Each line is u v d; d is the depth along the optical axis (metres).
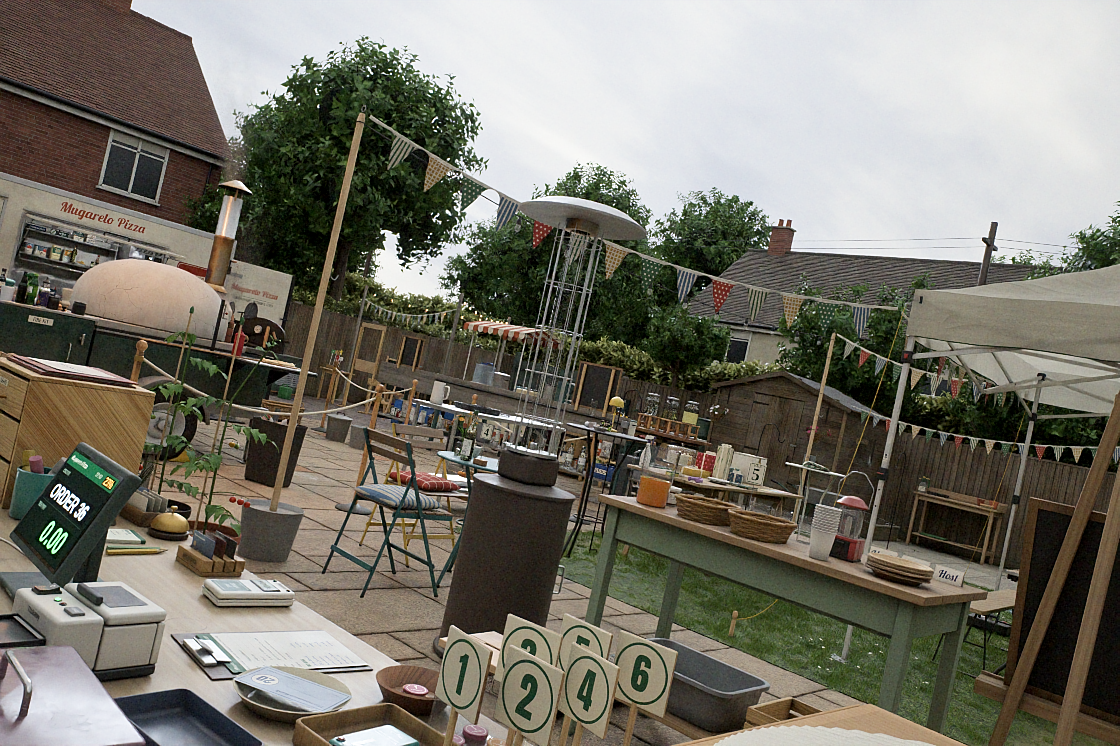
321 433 11.496
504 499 3.673
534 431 8.415
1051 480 13.496
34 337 6.306
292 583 4.356
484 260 49.801
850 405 14.291
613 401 6.611
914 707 4.583
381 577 4.849
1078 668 2.208
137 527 1.838
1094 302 4.859
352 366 17.051
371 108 20.007
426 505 4.622
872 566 2.636
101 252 13.361
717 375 24.929
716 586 6.781
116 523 1.833
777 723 0.500
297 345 17.673
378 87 19.931
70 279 13.103
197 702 1.025
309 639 1.375
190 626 1.332
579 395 10.599
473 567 3.702
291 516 4.665
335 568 4.825
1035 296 5.087
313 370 18.026
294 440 6.910
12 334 6.202
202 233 12.227
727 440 15.164
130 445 1.917
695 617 5.555
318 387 18.171
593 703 0.874
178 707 1.037
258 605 1.489
